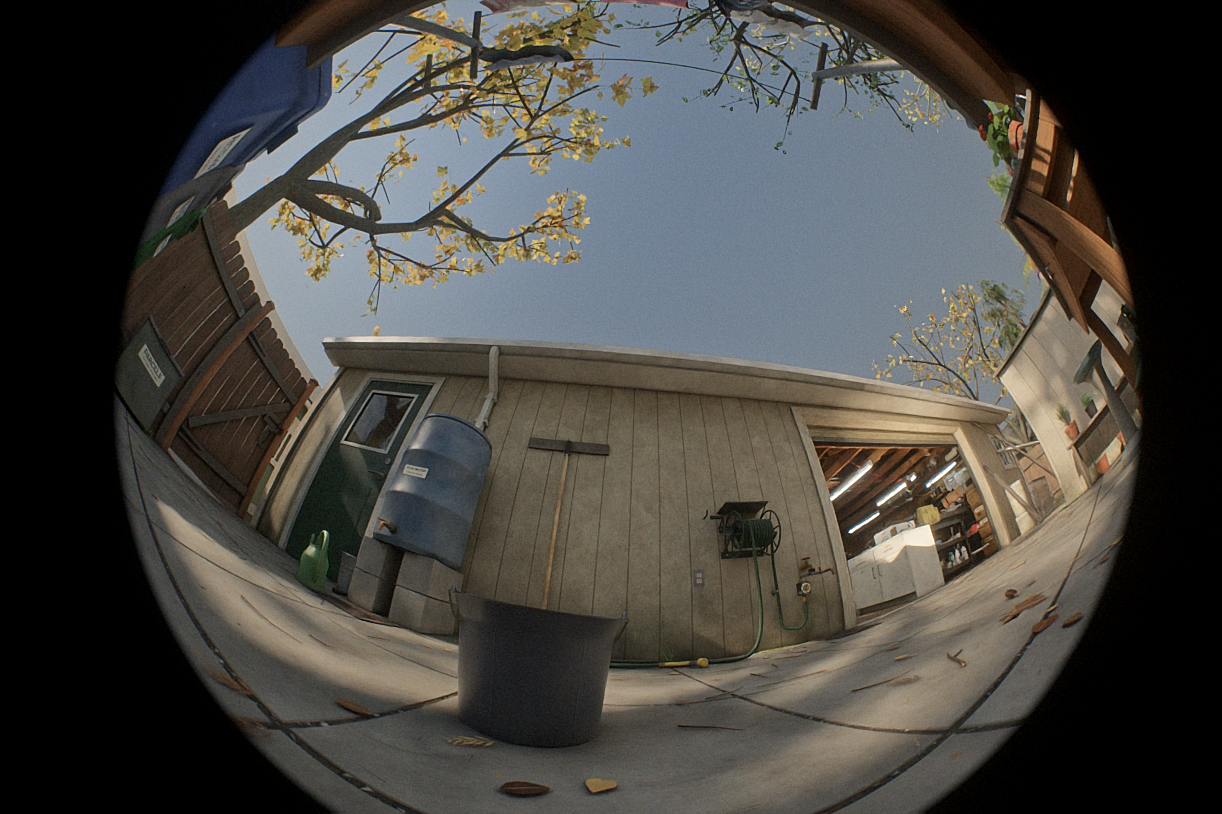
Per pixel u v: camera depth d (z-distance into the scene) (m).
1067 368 0.745
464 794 0.073
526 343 2.556
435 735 0.165
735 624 1.507
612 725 0.340
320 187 2.140
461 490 1.530
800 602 1.582
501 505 1.951
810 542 1.892
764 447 2.479
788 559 1.807
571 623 0.349
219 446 0.986
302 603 0.422
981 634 0.200
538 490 2.065
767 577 1.722
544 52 0.544
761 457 2.406
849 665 0.506
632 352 2.575
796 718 0.269
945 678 0.151
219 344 0.931
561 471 2.189
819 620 1.474
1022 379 1.383
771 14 0.347
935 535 2.658
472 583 1.550
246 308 1.214
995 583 0.480
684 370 2.632
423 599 1.033
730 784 0.123
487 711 0.241
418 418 2.336
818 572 1.617
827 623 1.450
